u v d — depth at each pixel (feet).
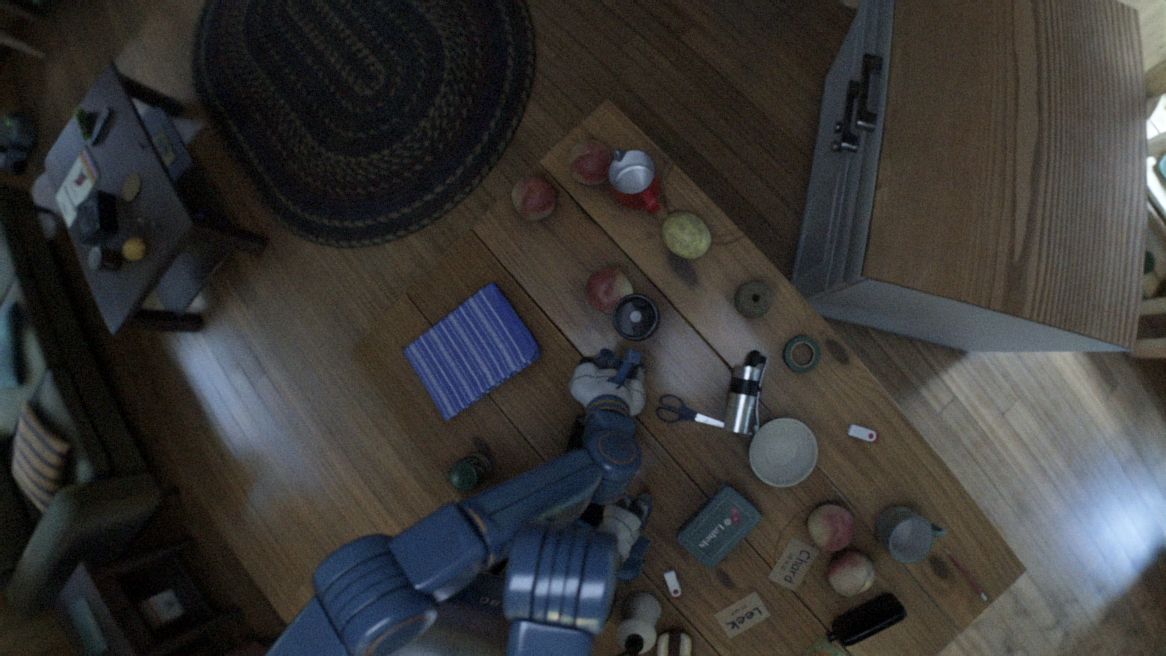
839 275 3.675
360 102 6.699
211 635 6.665
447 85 6.486
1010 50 2.999
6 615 5.166
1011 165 2.968
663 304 3.458
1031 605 4.834
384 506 6.278
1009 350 4.361
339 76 6.796
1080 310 2.824
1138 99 2.786
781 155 5.746
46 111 8.234
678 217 3.271
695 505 3.333
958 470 5.160
